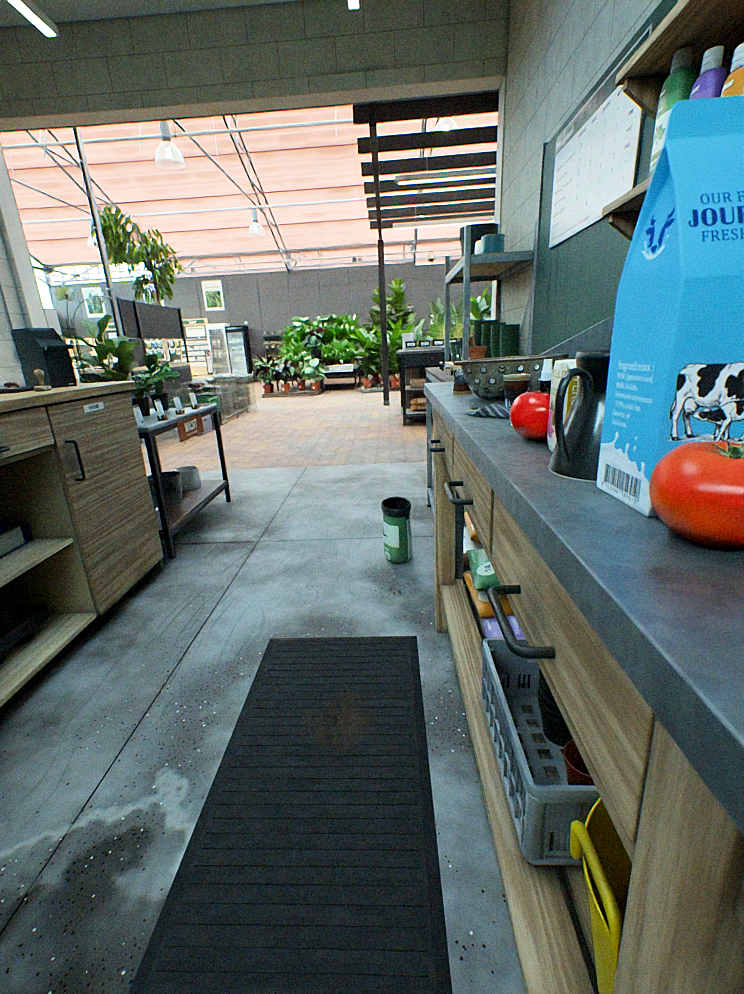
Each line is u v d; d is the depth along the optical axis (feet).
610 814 1.144
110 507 6.447
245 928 2.985
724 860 0.733
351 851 3.387
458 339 21.156
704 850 0.772
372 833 3.496
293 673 5.247
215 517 10.457
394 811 3.652
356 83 11.142
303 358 38.504
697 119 1.023
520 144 10.028
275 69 11.136
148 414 9.700
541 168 8.308
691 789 0.798
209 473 14.298
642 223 1.143
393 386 35.310
